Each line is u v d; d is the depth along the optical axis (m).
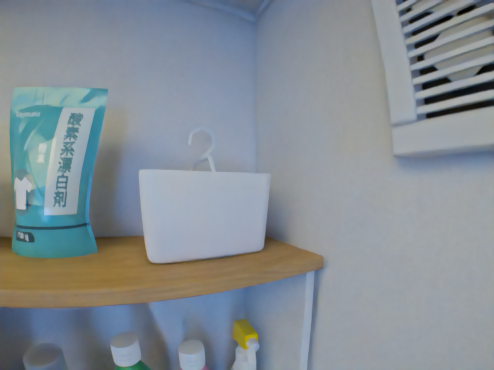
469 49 0.123
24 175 0.208
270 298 0.382
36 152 0.217
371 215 0.249
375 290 0.235
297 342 0.306
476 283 0.138
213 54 0.471
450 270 0.161
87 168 0.262
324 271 0.315
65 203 0.230
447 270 0.164
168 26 0.422
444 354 0.149
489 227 0.134
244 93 0.506
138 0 0.388
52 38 0.310
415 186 0.200
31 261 0.198
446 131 0.148
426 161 0.189
